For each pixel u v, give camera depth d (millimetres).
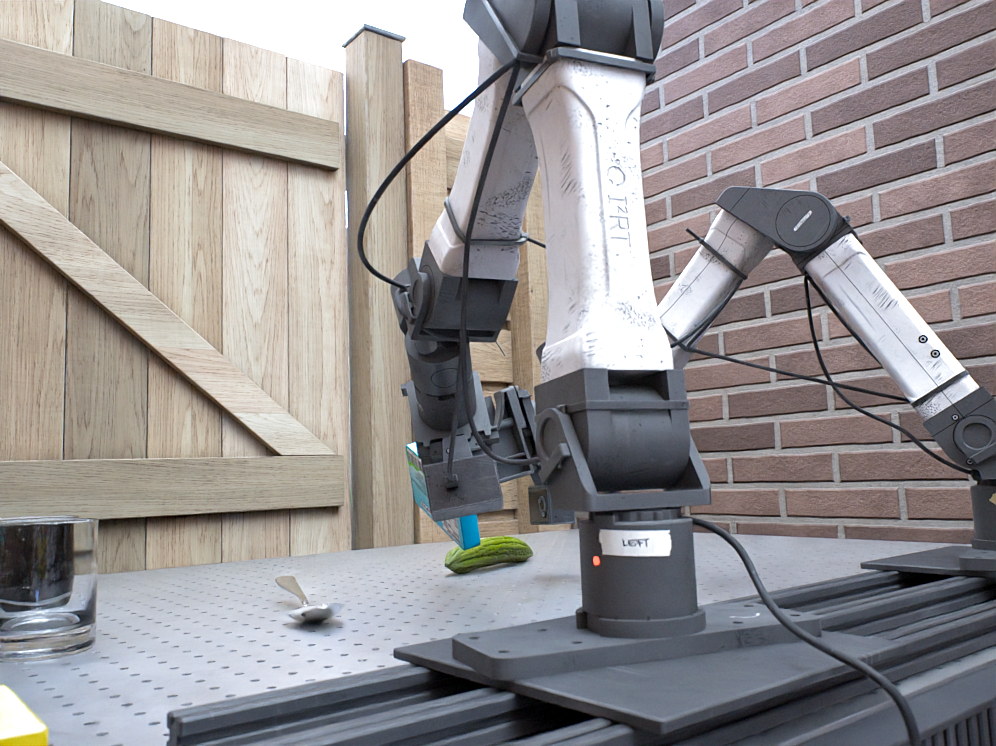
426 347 739
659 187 1809
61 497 1294
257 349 1538
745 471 1607
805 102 1539
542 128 520
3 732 241
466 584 936
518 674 393
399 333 1645
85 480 1318
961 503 1295
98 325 1376
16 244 1315
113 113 1407
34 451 1298
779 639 452
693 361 1717
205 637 671
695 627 436
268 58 1618
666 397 477
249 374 1523
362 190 1654
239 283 1531
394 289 803
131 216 1427
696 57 1744
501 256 669
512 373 1879
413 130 1700
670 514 455
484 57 594
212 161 1526
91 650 634
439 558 1233
